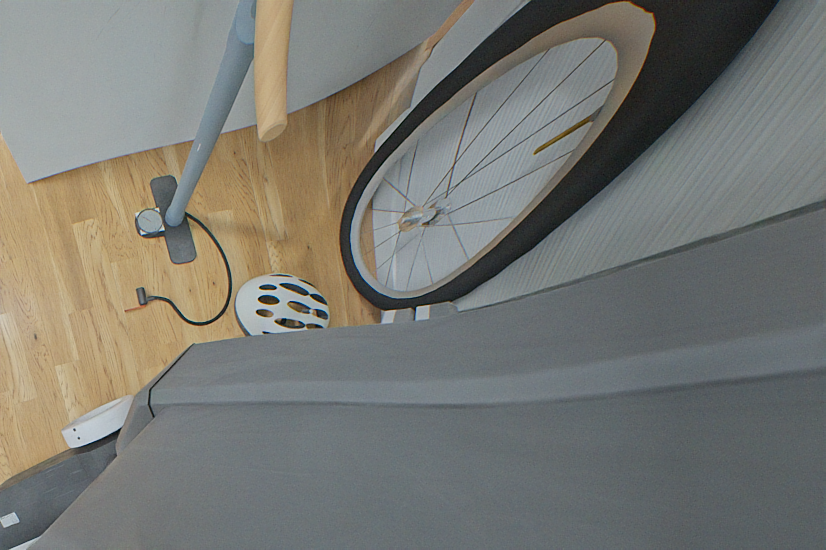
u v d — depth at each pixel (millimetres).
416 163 583
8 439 993
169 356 879
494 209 496
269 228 735
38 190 751
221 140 667
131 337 871
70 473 834
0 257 821
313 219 710
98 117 542
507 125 481
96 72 446
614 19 397
